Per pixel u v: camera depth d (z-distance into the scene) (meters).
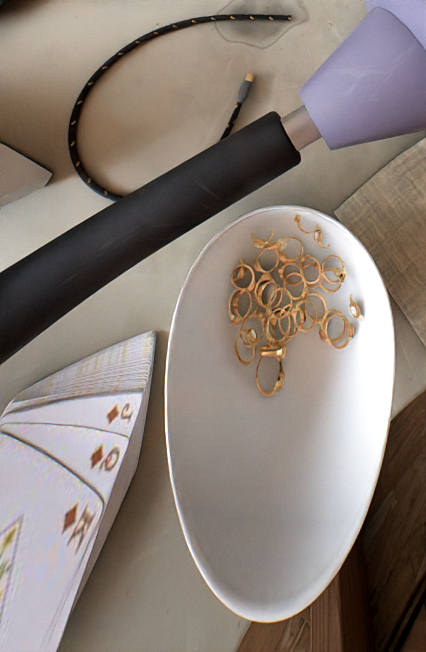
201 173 0.239
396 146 0.377
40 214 0.369
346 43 0.255
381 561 0.662
